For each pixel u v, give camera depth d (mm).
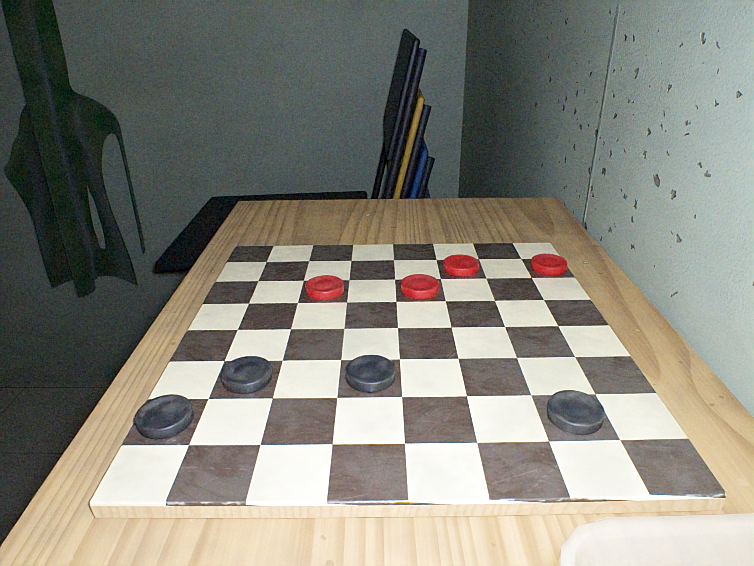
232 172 1505
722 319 347
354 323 386
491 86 1060
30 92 1287
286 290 432
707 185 361
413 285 424
